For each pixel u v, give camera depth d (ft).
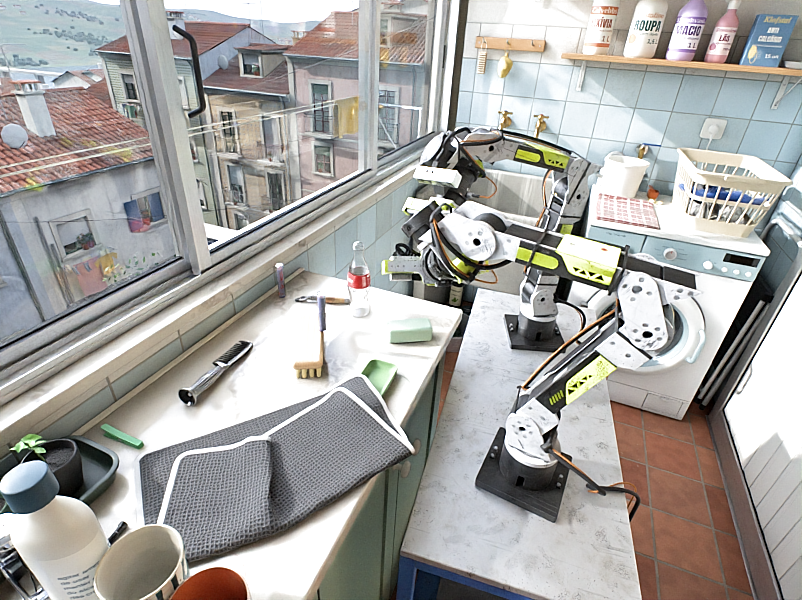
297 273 3.821
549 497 2.430
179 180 2.700
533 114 6.985
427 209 2.130
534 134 6.692
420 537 2.250
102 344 2.407
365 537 2.715
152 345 2.538
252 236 3.437
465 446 2.771
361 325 3.212
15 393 2.042
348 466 2.132
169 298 2.780
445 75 7.129
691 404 6.708
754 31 5.303
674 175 6.621
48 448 1.944
